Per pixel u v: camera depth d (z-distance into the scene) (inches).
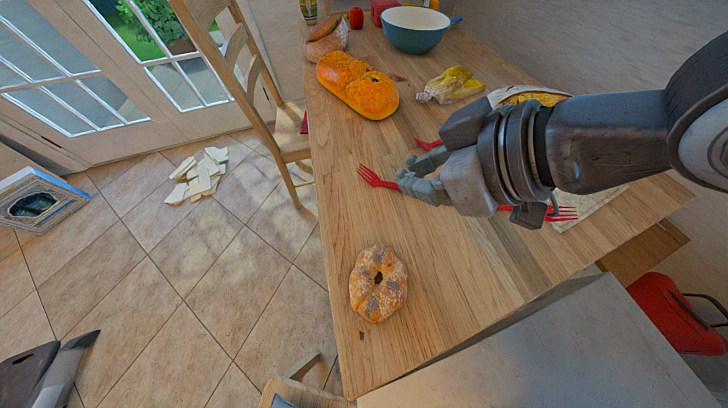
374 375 7.88
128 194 48.13
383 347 8.42
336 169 14.19
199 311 33.83
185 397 27.40
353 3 47.45
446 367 9.49
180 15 15.90
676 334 21.50
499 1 42.13
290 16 45.13
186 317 33.23
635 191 13.23
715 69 2.12
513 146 4.07
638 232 11.42
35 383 26.85
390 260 9.52
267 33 46.02
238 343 31.37
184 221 43.94
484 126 4.80
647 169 2.74
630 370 9.20
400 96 19.69
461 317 9.04
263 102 58.67
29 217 39.18
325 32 22.84
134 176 51.58
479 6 47.51
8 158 42.44
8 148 41.31
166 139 55.94
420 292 9.69
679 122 2.29
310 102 19.06
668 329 22.10
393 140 15.94
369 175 13.26
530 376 9.20
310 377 29.18
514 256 10.65
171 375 28.74
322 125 17.01
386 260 9.52
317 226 43.69
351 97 17.06
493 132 4.47
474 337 11.20
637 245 22.72
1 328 31.35
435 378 9.25
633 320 10.42
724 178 2.16
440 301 9.45
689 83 2.36
